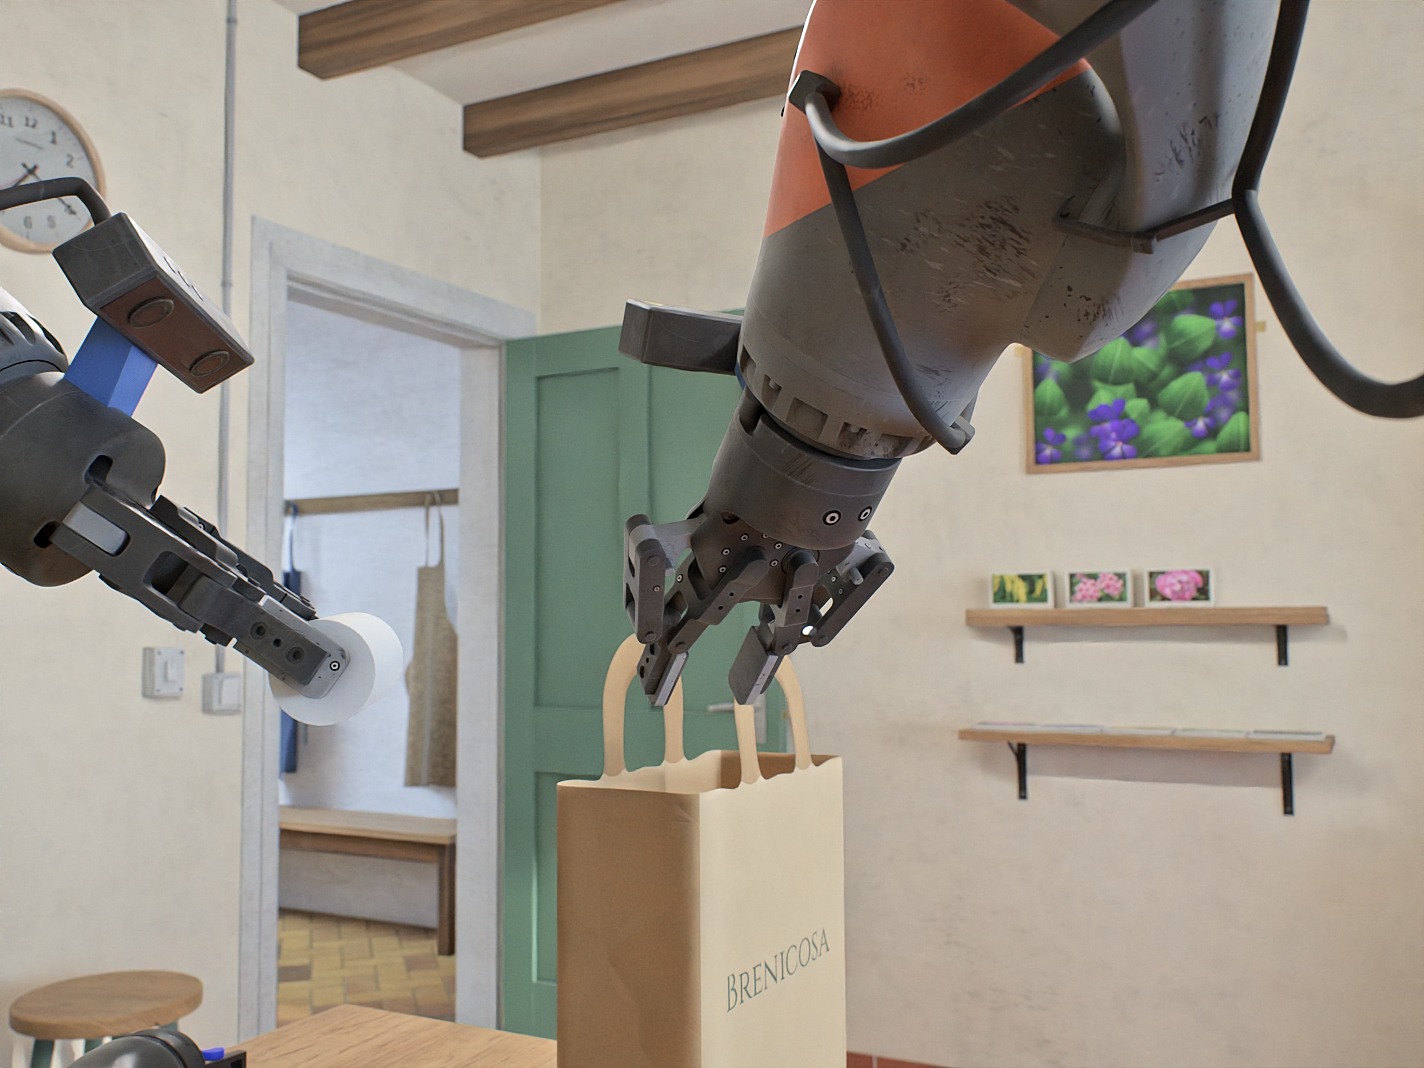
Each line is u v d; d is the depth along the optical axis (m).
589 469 3.614
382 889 5.366
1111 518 3.111
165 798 2.669
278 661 0.466
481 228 3.691
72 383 0.510
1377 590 2.838
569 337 3.655
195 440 2.771
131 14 2.669
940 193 0.431
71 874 2.473
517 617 3.687
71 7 2.545
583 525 3.613
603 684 3.551
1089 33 0.311
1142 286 0.432
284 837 5.183
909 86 0.425
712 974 0.686
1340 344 2.900
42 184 0.500
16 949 2.369
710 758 0.898
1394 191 2.868
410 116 3.435
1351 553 2.866
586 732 3.552
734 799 0.722
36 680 2.425
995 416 3.257
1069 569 3.150
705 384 3.450
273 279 2.967
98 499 0.448
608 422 3.592
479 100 3.601
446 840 4.766
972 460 3.278
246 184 2.925
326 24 3.039
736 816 0.723
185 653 2.727
